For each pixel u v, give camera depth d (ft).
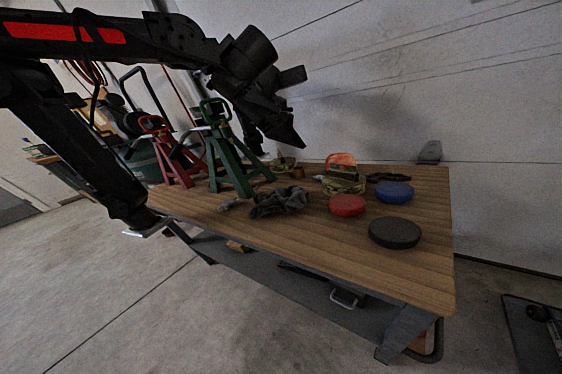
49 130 0.927
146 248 4.378
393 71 1.634
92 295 3.375
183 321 2.630
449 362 1.787
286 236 1.128
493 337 1.889
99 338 2.631
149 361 2.259
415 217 1.071
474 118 1.589
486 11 1.201
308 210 1.337
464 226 2.325
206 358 2.179
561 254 1.995
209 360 2.156
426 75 1.546
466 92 1.504
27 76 0.817
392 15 1.411
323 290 1.922
